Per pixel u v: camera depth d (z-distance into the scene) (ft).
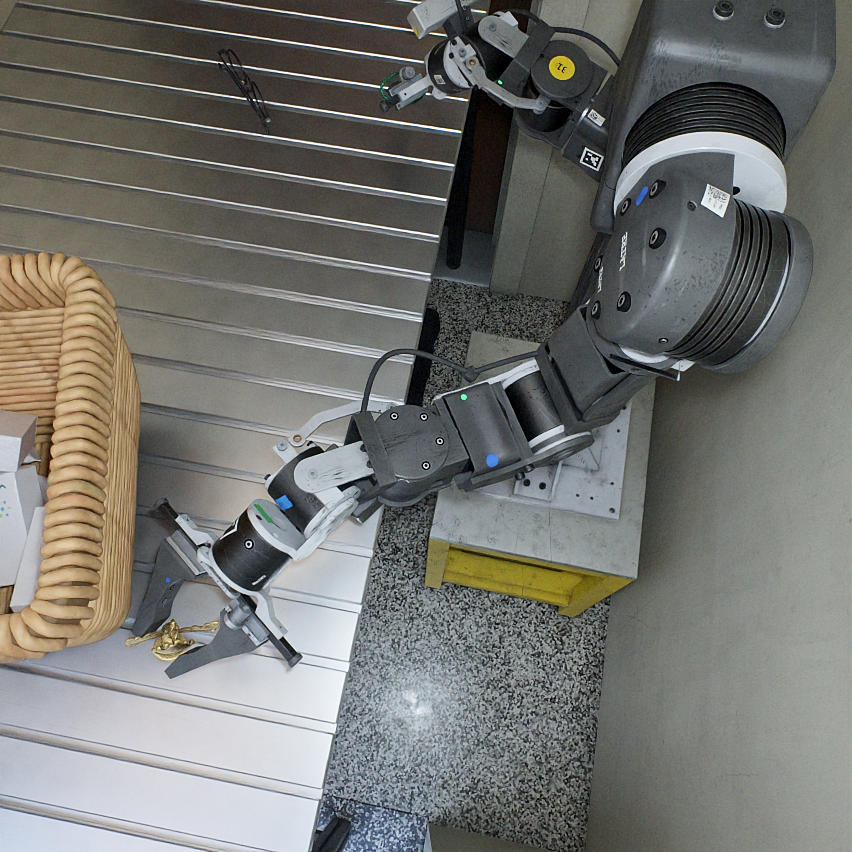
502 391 2.035
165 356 2.655
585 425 1.881
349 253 2.835
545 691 4.766
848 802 1.941
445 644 4.868
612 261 1.461
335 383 2.624
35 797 2.112
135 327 2.699
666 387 4.581
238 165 2.989
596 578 3.894
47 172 2.962
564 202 4.819
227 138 3.041
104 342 1.852
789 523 2.579
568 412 1.886
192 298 2.749
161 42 3.241
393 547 5.109
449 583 5.020
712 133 1.364
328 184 2.982
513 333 5.766
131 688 2.264
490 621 4.928
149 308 2.730
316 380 2.628
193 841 2.111
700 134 1.370
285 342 2.688
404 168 2.996
